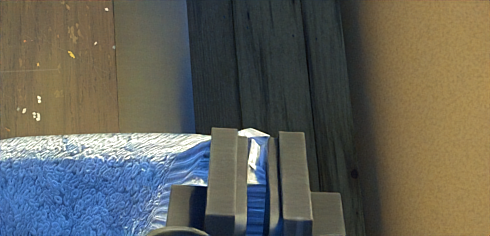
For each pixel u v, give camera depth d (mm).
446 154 599
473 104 601
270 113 1921
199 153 249
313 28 2040
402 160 614
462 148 596
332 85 2027
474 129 597
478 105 600
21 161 289
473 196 588
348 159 1997
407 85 620
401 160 615
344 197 1965
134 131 903
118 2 934
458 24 615
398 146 618
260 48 1951
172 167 256
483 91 601
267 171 232
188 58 973
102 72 628
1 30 598
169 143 260
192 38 1867
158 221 254
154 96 920
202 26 1888
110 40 638
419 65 618
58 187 282
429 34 619
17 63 598
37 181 287
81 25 629
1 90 587
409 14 628
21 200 292
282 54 1977
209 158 225
